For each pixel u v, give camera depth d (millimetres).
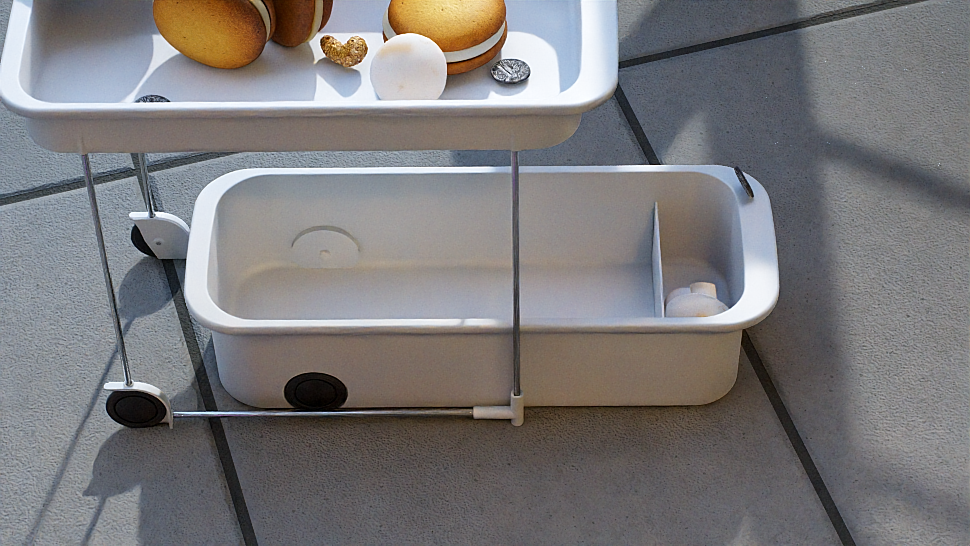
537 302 1816
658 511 1684
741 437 1728
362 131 1523
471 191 1789
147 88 1580
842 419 1738
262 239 1826
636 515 1682
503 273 1837
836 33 2027
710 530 1672
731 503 1688
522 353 1701
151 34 1617
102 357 1792
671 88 1984
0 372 1783
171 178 1921
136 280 1845
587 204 1798
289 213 1807
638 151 1933
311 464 1718
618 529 1674
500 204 1799
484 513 1685
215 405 1758
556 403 1743
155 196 1908
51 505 1697
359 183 1784
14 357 1793
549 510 1686
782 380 1765
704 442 1726
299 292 1828
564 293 1822
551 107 1499
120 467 1720
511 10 1627
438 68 1536
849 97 1972
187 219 1889
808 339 1792
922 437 1725
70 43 1612
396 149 1535
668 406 1749
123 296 1834
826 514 1680
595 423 1740
